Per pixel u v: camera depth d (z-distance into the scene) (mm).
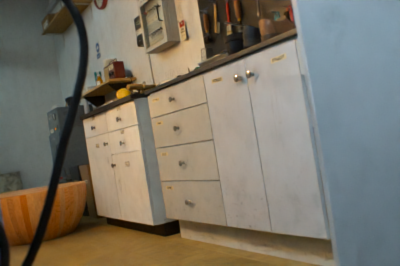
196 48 2969
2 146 5311
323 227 1545
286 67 1603
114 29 4074
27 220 3018
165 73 3366
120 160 2934
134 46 3762
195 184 2239
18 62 5501
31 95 5541
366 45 957
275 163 1716
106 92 4301
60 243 2969
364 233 921
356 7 956
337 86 926
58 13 4649
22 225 3022
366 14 963
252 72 1760
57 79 5725
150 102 2548
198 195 2227
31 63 5579
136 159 2715
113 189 3108
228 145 1961
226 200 2026
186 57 3088
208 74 2024
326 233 1538
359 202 922
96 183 3399
